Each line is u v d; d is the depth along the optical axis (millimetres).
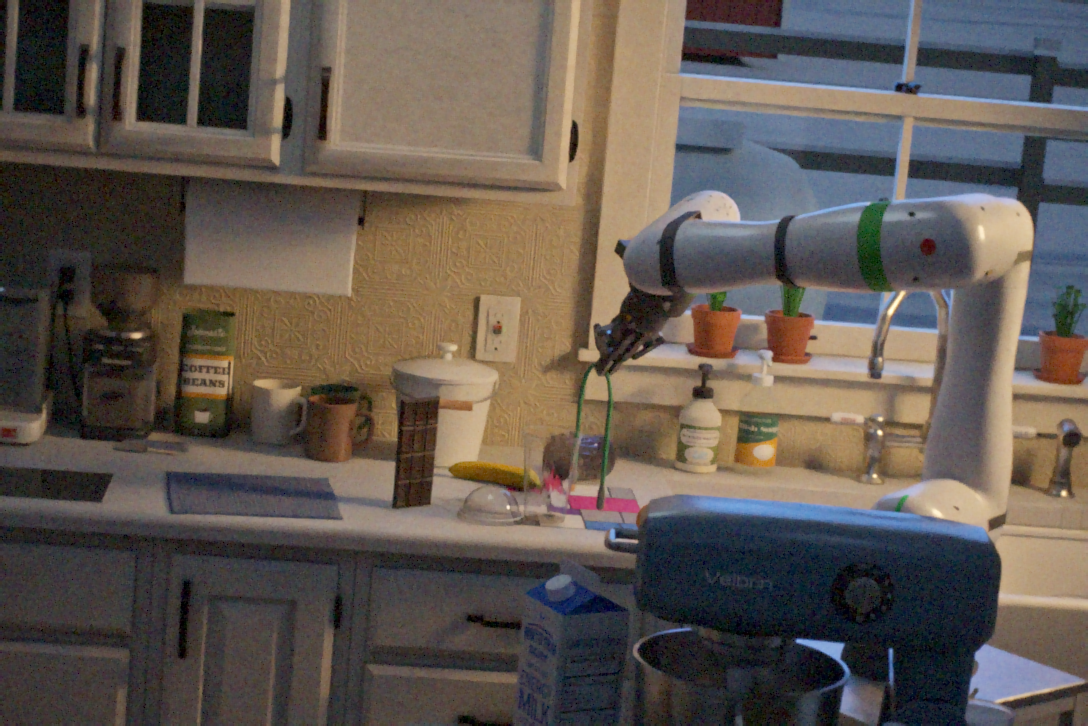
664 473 4183
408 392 4059
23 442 3954
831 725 2429
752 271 3420
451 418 4051
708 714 2378
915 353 4421
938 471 3482
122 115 3815
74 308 4188
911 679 2417
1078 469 4360
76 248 4175
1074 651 3738
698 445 4194
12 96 3804
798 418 4310
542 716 2537
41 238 4168
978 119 4349
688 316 4382
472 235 4213
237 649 3680
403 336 4238
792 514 2422
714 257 3435
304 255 4042
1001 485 3481
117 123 3817
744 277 3433
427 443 3780
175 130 3828
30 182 4149
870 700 3258
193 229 4023
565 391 4274
